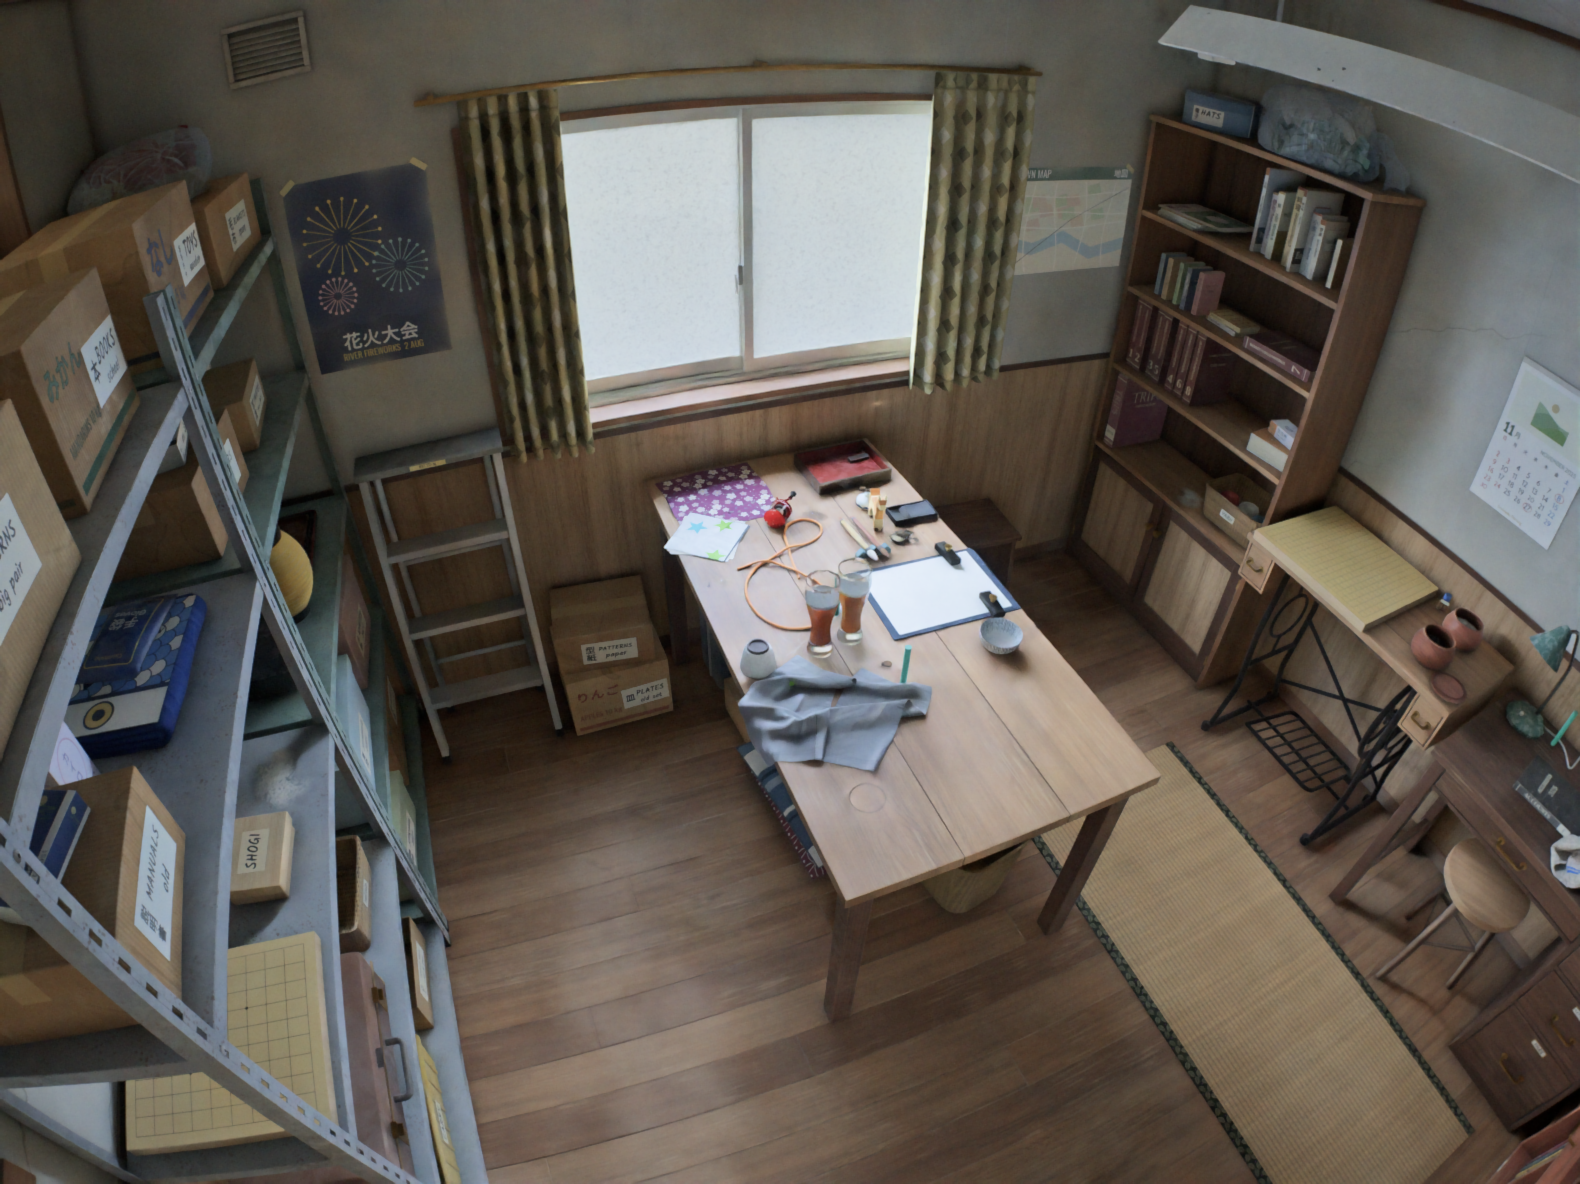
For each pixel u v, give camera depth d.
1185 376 2.660
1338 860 2.256
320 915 1.231
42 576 0.647
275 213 1.743
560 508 2.551
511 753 2.654
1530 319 1.610
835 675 1.914
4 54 0.977
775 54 1.952
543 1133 1.724
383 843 1.799
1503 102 0.443
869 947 2.142
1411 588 2.069
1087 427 3.147
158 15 1.342
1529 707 1.764
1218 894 2.204
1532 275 1.566
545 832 2.421
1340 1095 1.673
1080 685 1.905
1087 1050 1.878
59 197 1.282
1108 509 3.163
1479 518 1.912
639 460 2.552
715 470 2.620
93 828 0.736
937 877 2.175
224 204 1.434
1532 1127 1.441
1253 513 2.625
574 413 2.350
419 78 1.692
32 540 0.636
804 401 2.633
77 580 0.710
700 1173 1.667
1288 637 2.736
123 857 0.715
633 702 2.718
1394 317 2.038
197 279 1.295
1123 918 2.170
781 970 2.092
